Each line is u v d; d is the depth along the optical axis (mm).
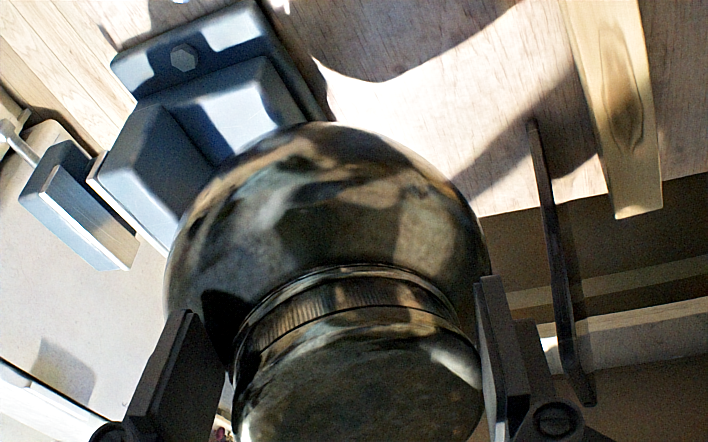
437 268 155
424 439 137
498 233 552
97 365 1601
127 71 310
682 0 223
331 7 271
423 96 304
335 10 272
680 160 298
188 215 173
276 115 281
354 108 320
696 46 239
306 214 150
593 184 329
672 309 299
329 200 150
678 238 507
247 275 151
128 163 256
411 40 277
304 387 123
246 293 152
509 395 97
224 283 153
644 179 252
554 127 301
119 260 324
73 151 315
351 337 121
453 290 159
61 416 1433
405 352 122
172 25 297
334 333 122
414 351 123
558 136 306
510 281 617
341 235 149
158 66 303
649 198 261
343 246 149
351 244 149
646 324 304
